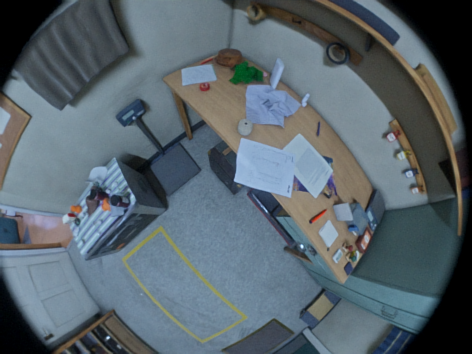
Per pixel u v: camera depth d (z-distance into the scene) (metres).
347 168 0.643
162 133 1.245
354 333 0.502
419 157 0.247
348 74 0.393
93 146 0.724
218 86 0.717
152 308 1.079
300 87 0.696
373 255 0.464
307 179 0.607
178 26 0.467
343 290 0.693
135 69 0.557
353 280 0.516
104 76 0.443
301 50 0.491
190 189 1.434
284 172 0.608
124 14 0.222
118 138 0.879
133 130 0.945
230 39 0.750
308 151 0.644
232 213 1.401
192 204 1.400
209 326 1.072
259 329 1.073
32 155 0.290
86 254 0.647
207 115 0.660
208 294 1.184
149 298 1.112
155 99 0.868
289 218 0.646
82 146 0.638
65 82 0.244
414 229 0.275
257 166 0.604
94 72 0.340
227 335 1.043
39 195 0.441
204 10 0.432
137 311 1.039
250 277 1.252
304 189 0.596
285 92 0.717
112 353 0.433
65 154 0.540
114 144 0.886
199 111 0.664
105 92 0.526
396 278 0.229
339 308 0.972
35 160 0.325
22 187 0.266
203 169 1.490
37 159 0.338
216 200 1.422
